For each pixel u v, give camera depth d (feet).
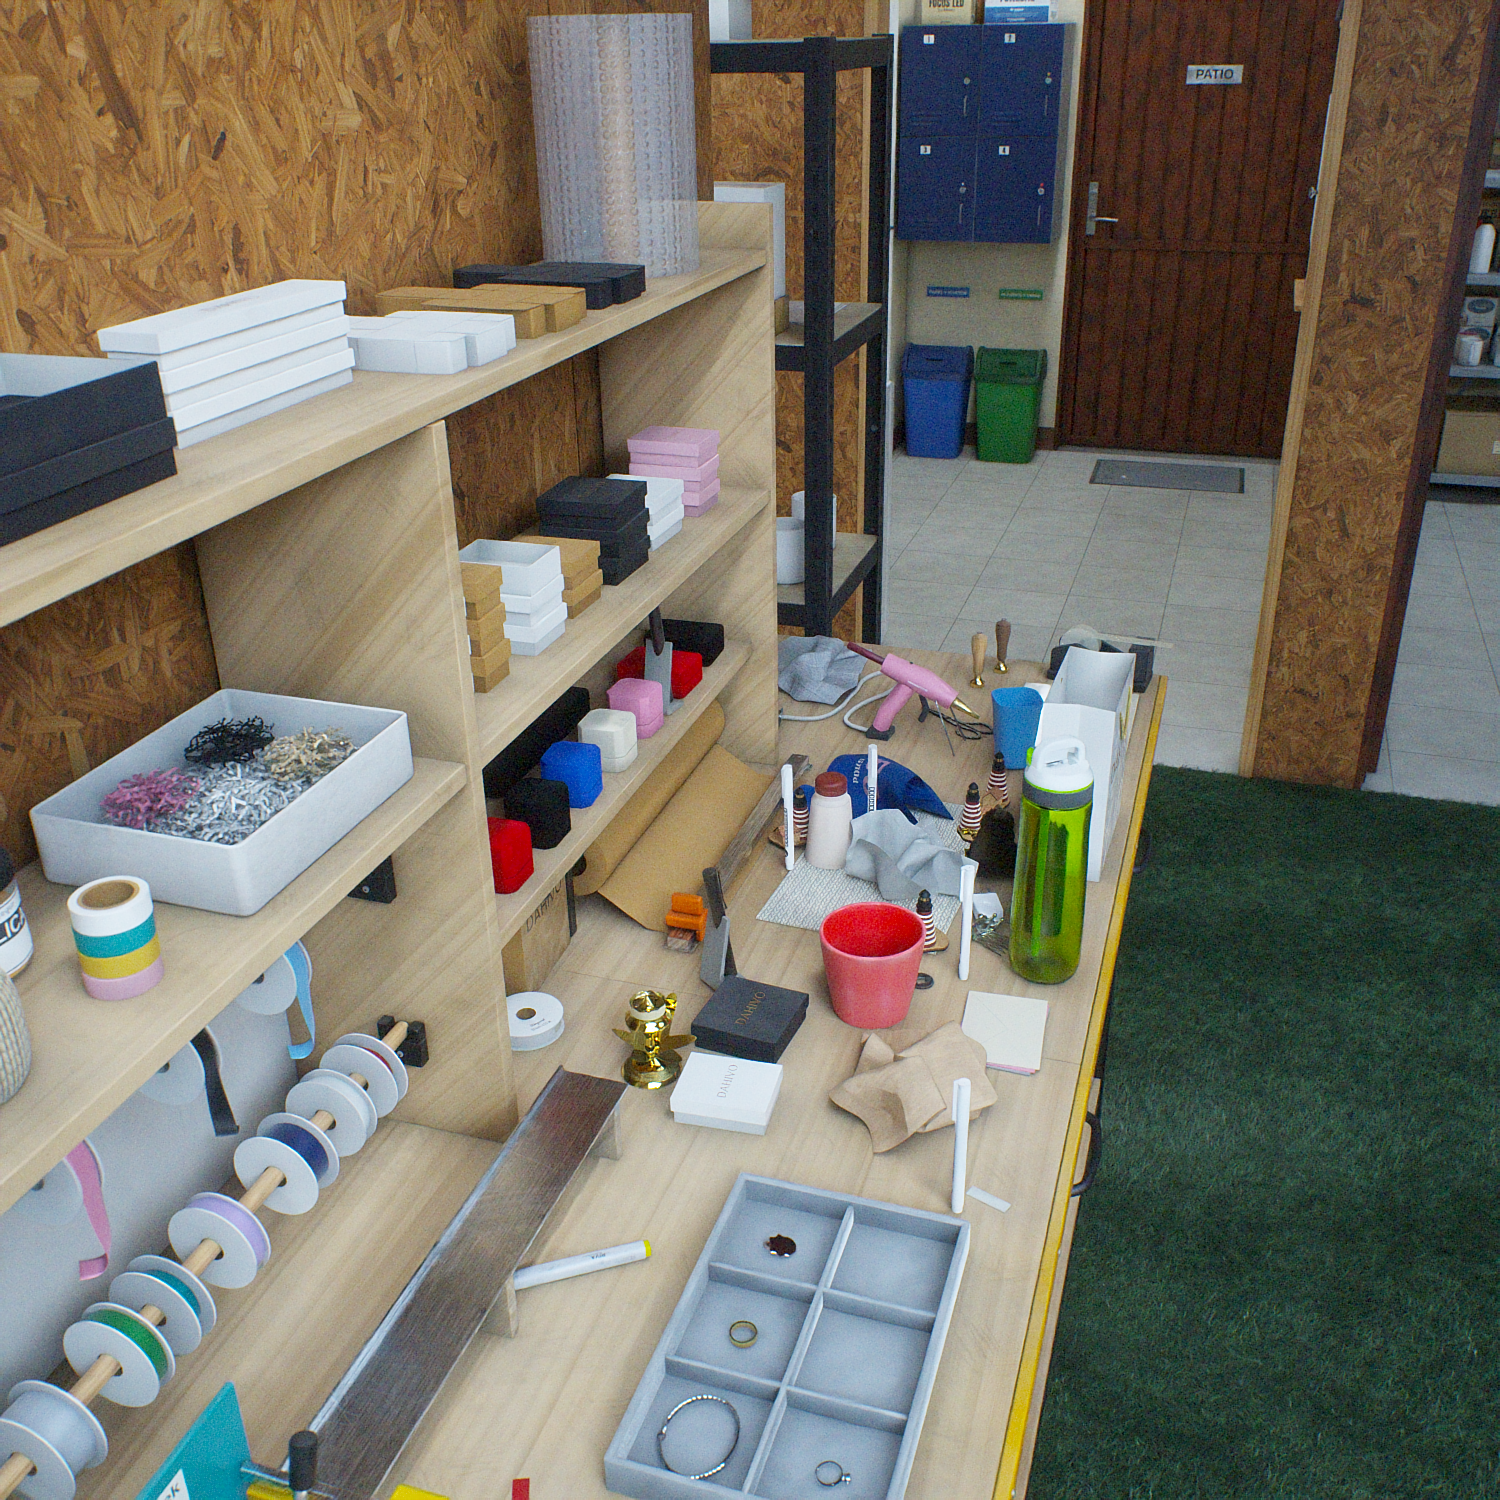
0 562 2.472
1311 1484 6.695
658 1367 3.610
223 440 3.187
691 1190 4.273
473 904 4.103
